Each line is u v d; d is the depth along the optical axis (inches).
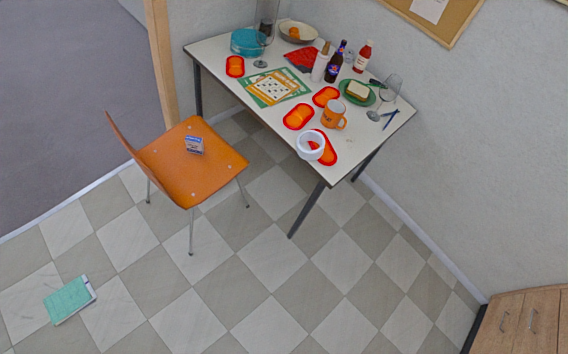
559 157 33.64
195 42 47.53
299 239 62.06
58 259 46.96
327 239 63.40
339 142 40.36
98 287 46.55
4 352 37.11
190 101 61.59
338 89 47.46
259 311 51.87
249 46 44.96
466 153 47.00
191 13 43.17
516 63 32.19
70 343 39.81
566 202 35.67
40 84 70.37
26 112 63.82
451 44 37.75
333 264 60.39
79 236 50.74
